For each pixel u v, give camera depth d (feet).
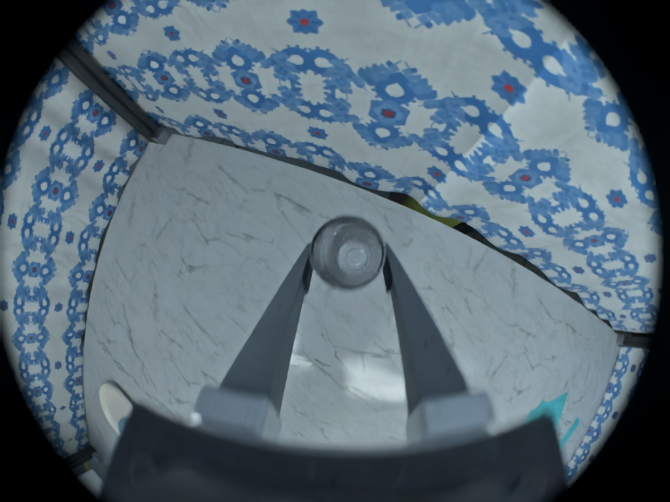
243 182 1.516
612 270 0.676
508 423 1.189
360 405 1.290
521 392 1.227
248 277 1.424
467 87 0.530
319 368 1.334
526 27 0.214
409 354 0.211
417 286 1.386
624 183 0.302
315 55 0.627
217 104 1.086
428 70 0.523
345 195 1.479
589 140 0.348
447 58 0.451
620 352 1.085
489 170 0.793
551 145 0.488
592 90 0.195
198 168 1.550
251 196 1.499
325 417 1.283
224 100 1.035
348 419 1.277
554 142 0.467
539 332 1.292
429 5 0.300
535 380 1.231
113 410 1.251
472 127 0.682
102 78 0.735
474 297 1.361
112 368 1.342
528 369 1.253
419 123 0.785
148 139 1.559
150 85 0.930
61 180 0.866
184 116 1.307
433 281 1.386
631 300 0.652
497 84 0.452
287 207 1.479
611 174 0.345
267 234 1.458
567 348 1.242
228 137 1.510
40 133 0.509
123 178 1.535
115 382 1.322
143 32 0.504
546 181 0.664
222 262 1.443
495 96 0.496
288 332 0.254
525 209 0.910
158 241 1.481
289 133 1.233
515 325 1.315
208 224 1.482
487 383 1.265
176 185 1.539
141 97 1.150
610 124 0.227
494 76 0.433
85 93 0.726
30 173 0.541
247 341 0.232
